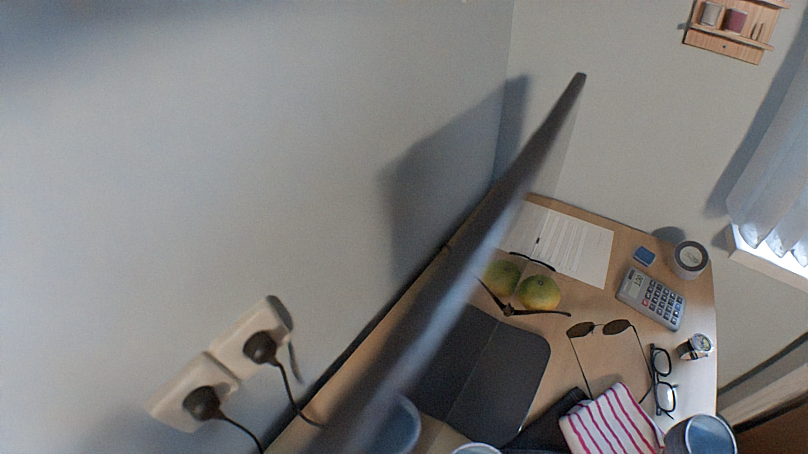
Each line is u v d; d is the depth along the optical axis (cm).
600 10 52.4
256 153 27.1
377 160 43.2
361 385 9.4
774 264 47.8
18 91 10.9
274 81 25.6
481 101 66.0
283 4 23.0
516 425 41.0
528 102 73.9
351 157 38.5
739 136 48.5
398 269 62.4
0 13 8.7
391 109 41.3
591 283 61.3
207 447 33.3
